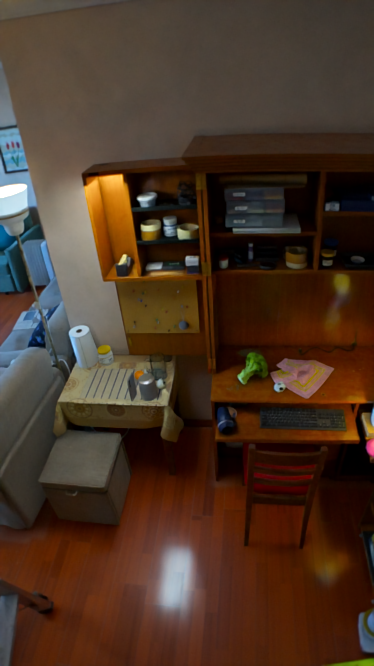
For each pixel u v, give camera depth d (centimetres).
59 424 230.9
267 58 152.9
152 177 176.7
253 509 235.7
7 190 206.1
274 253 196.0
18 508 215.7
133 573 208.6
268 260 192.4
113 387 231.7
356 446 222.5
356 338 229.4
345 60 149.7
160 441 284.6
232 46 151.5
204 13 145.2
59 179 194.2
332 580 196.3
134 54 156.8
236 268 190.7
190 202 174.7
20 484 216.8
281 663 167.7
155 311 219.6
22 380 216.7
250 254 193.0
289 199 185.8
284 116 166.4
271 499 194.8
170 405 228.3
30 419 230.0
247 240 201.1
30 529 232.9
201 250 179.1
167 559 214.2
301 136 159.2
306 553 210.0
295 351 233.0
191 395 276.0
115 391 228.8
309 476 197.1
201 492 248.5
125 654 175.4
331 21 142.2
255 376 218.4
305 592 192.9
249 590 196.8
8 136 456.4
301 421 199.8
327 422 198.6
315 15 141.6
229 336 238.4
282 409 206.7
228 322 232.5
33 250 452.3
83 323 248.4
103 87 166.0
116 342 254.8
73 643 180.2
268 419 202.8
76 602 196.6
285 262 192.6
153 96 166.8
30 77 165.2
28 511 225.1
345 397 199.9
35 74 164.3
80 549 221.5
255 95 162.4
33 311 360.5
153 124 174.4
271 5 141.3
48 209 204.7
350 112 161.7
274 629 180.0
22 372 218.9
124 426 231.6
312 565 204.2
